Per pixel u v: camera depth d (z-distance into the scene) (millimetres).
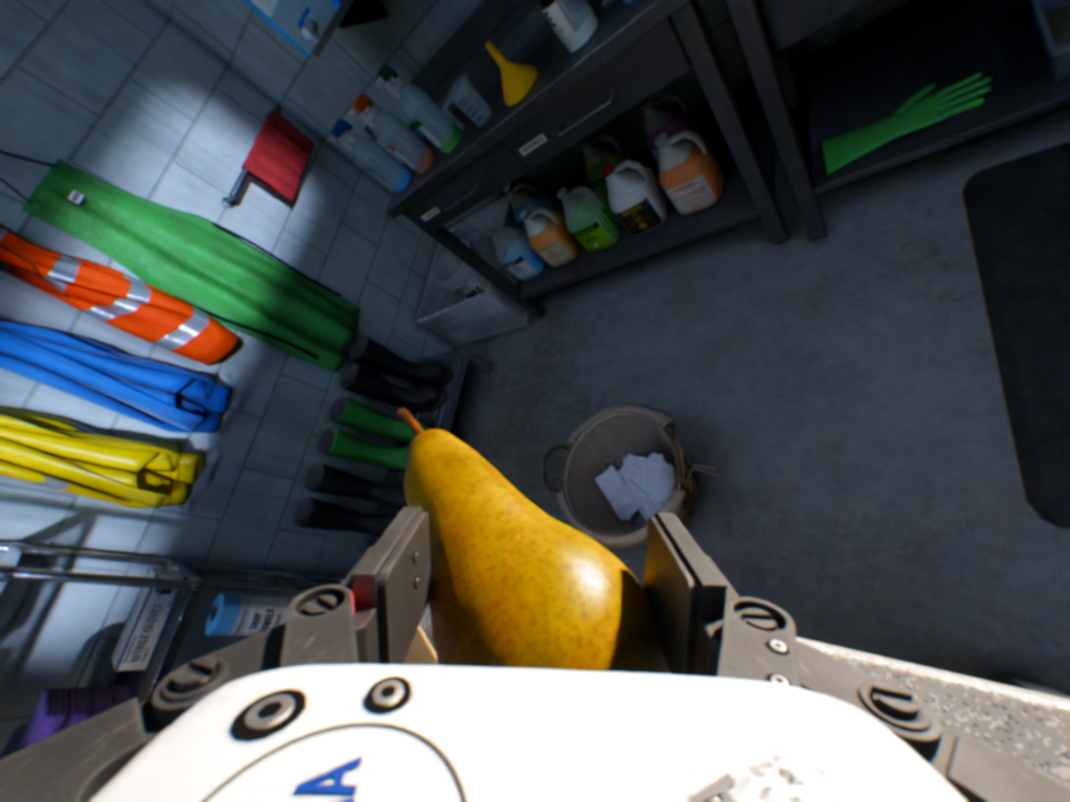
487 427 2063
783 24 879
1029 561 824
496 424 2027
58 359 1239
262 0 1247
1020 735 230
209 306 1613
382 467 2112
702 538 1233
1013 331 946
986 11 1062
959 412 967
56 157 1388
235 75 1802
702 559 102
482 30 1474
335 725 52
